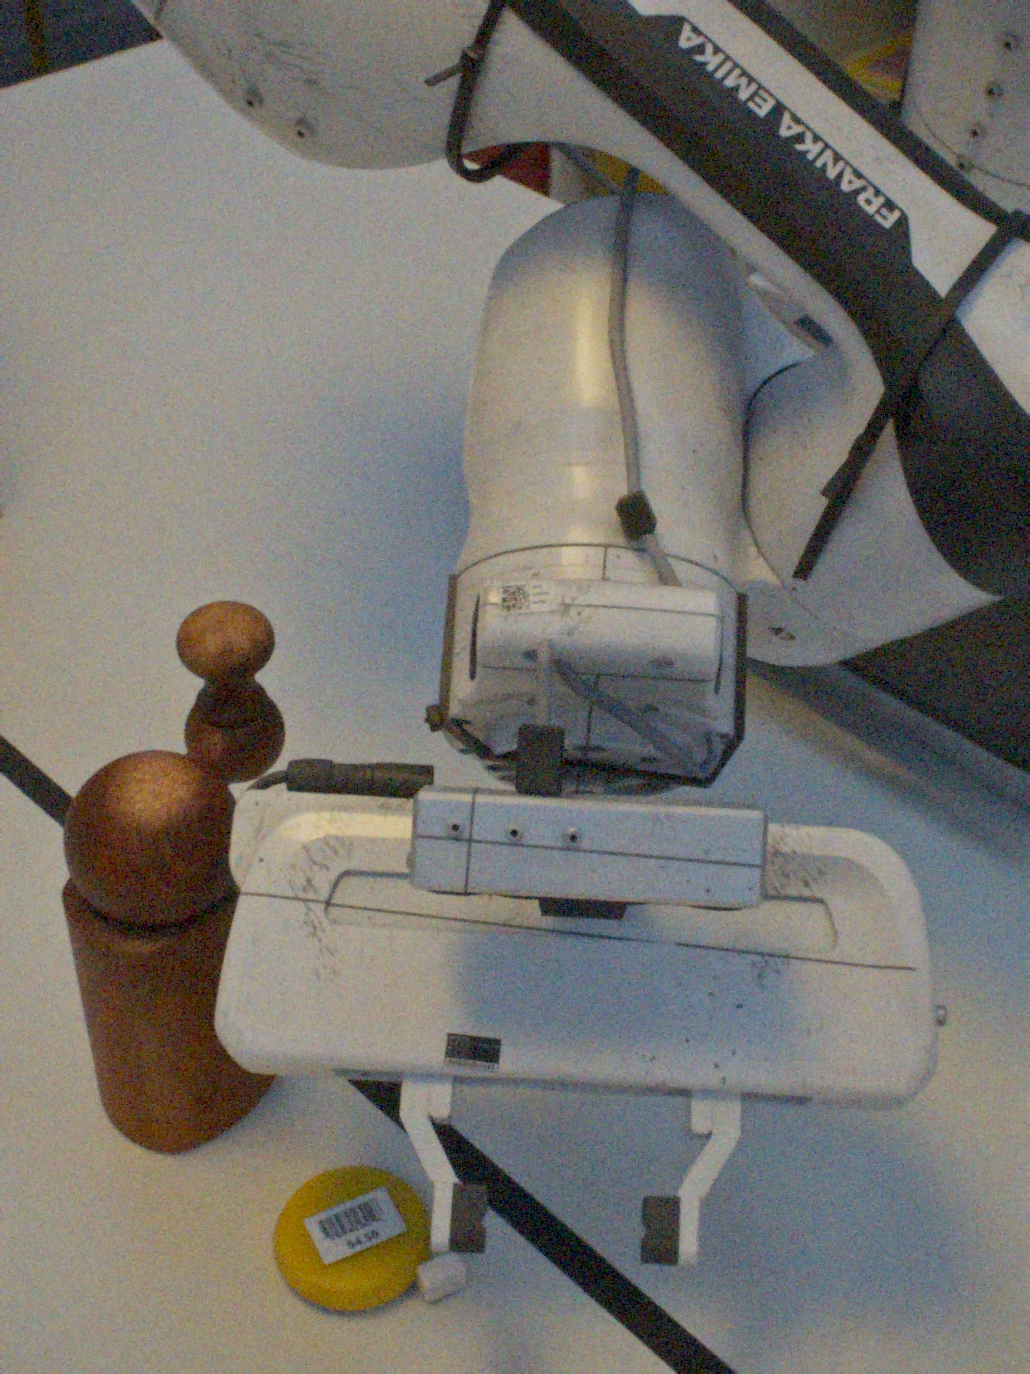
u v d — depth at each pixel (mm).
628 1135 643
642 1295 596
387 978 527
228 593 872
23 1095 651
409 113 556
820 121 530
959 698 752
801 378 588
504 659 493
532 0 521
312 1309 590
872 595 580
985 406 516
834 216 519
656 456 555
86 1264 601
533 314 572
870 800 773
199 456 960
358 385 1016
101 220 1159
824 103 534
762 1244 611
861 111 538
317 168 1222
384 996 525
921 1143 643
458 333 1061
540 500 552
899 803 772
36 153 1231
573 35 520
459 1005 524
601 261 571
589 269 570
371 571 887
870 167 530
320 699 816
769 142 519
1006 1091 661
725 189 524
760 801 772
